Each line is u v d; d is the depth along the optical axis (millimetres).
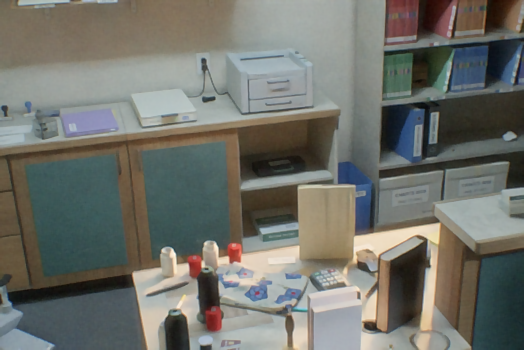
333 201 2345
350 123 4147
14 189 3314
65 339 3291
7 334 3084
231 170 3539
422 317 2109
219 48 3780
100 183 3388
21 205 3331
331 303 1901
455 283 2015
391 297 1997
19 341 3036
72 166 3321
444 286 2083
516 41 3900
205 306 2095
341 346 1886
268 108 3503
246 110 3487
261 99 3480
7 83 3570
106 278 3672
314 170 3821
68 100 3680
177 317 1880
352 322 1864
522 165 4546
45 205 3359
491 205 2013
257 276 2323
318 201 2344
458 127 4316
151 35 3663
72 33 3559
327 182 3849
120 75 3700
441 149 4087
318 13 3847
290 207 4216
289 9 3797
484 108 4312
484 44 4147
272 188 4164
